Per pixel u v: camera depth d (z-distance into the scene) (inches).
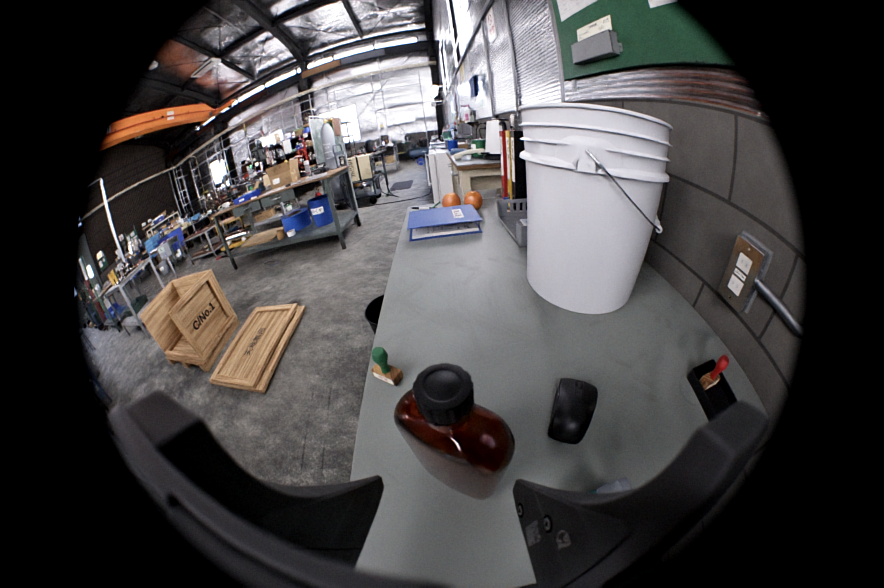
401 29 263.23
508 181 38.00
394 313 20.02
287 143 256.94
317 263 95.84
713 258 12.70
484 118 92.21
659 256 20.44
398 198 166.38
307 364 51.62
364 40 271.20
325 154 144.57
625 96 18.41
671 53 8.36
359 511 2.69
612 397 11.22
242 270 103.20
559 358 14.40
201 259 138.81
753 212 7.26
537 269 18.92
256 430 35.87
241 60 204.23
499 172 45.95
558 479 8.31
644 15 7.83
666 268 19.49
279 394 44.16
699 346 11.75
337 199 162.69
